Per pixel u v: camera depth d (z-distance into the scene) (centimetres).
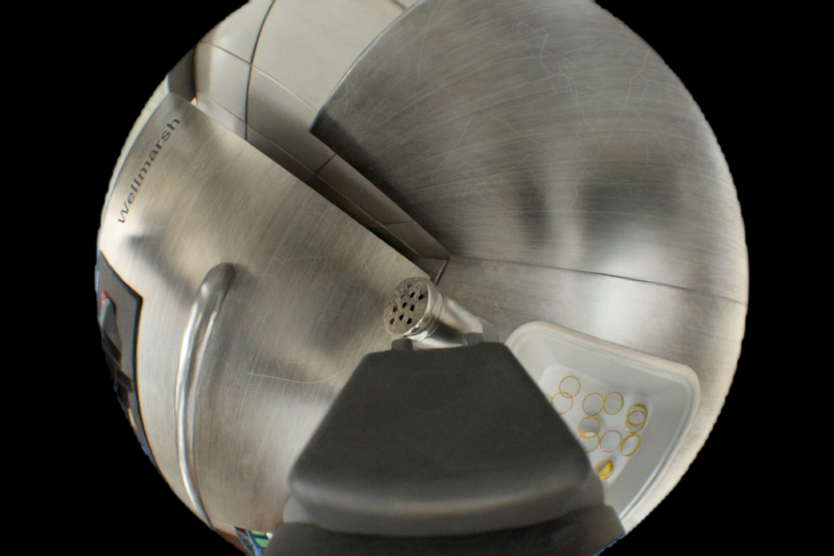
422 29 6.6
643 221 10.4
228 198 16.4
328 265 24.6
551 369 18.4
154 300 11.8
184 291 14.4
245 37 7.4
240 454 17.9
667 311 12.4
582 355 12.7
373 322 29.6
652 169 7.1
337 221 24.5
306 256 22.8
